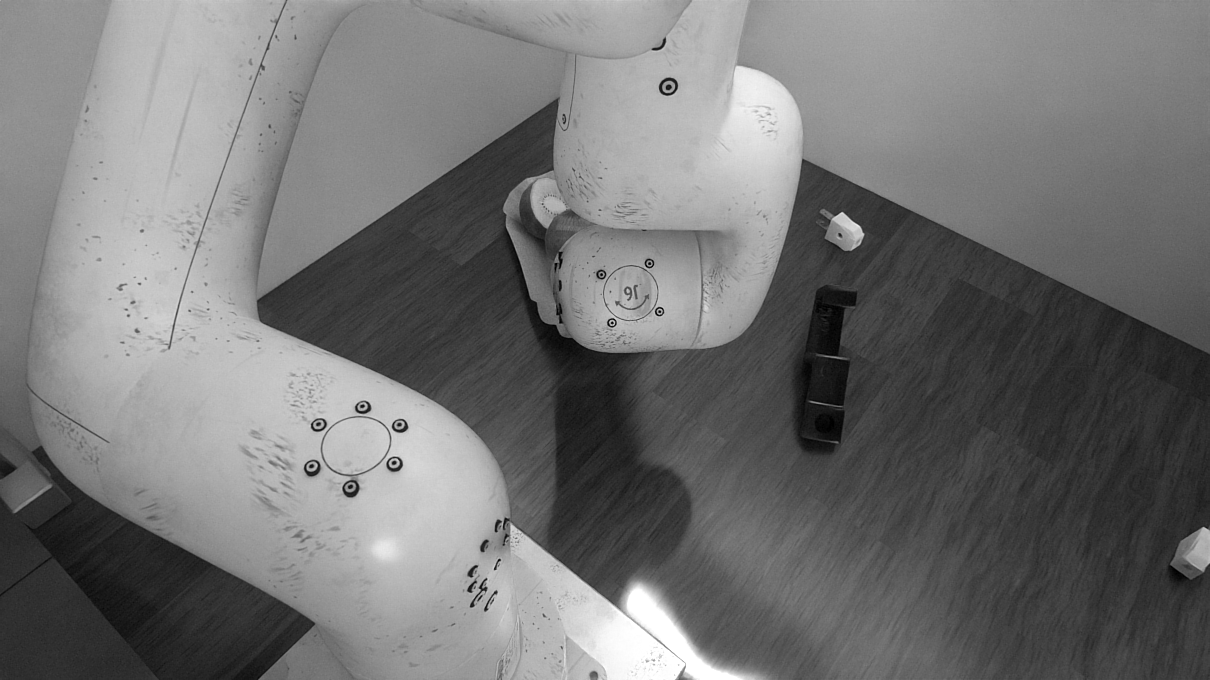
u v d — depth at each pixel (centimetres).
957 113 65.2
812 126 75.1
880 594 50.2
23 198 45.0
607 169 35.3
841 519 53.4
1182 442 58.6
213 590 48.6
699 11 29.9
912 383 61.0
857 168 74.8
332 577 22.0
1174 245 60.6
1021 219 67.4
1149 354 63.9
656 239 42.4
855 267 68.9
